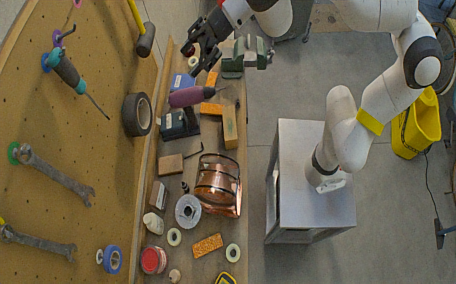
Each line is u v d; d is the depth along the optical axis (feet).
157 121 3.001
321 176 2.862
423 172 5.320
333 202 3.005
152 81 2.922
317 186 3.023
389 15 1.187
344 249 4.879
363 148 1.931
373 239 4.861
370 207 5.181
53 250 0.989
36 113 1.020
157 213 2.807
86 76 1.518
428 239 4.577
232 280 2.361
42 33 1.023
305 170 3.183
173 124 3.038
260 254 5.058
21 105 0.901
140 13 2.596
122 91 2.115
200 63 1.855
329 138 2.477
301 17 6.462
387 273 4.478
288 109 6.475
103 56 1.744
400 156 5.604
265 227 5.291
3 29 0.777
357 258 4.749
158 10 3.221
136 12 2.030
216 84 3.507
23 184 0.908
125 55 2.148
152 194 2.532
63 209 1.238
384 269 4.530
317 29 7.678
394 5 1.140
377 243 4.806
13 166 0.842
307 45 7.402
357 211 5.189
